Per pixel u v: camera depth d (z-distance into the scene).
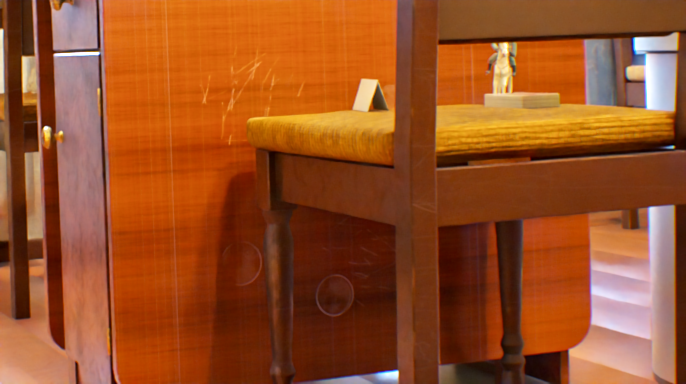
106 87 2.107
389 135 1.734
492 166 1.737
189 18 2.146
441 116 1.809
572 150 1.824
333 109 2.226
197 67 2.152
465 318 2.311
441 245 2.294
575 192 1.780
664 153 1.826
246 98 2.178
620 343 2.755
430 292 1.704
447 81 2.290
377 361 2.261
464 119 1.789
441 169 1.713
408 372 1.714
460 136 1.756
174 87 2.140
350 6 2.231
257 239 2.190
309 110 2.213
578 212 1.782
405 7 1.680
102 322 2.220
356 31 2.236
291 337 2.093
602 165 1.793
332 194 1.897
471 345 2.316
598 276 3.519
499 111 1.849
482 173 1.732
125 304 2.124
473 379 2.513
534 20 1.734
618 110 1.882
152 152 2.132
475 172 1.729
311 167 1.953
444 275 2.297
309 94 2.212
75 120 2.306
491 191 1.737
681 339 1.871
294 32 2.202
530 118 1.809
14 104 3.215
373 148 1.761
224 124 2.168
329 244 2.229
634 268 3.616
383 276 2.261
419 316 1.700
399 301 1.726
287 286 2.082
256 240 2.189
